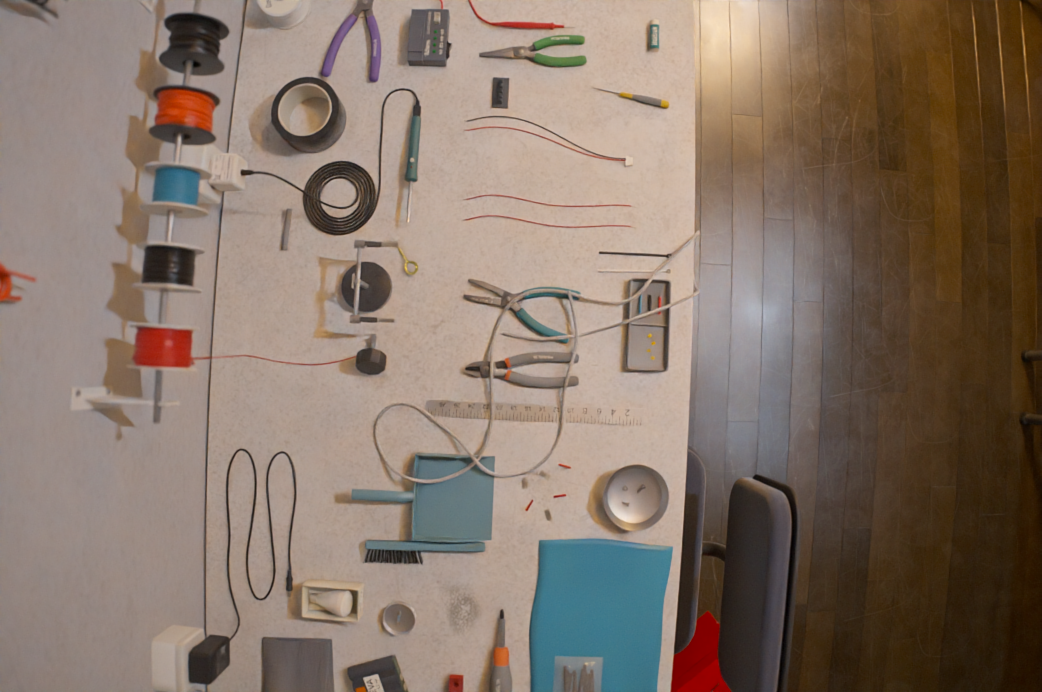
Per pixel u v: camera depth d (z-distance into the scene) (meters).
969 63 1.810
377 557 1.002
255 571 1.016
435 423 1.027
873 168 1.795
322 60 1.048
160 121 0.700
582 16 1.052
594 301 1.024
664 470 1.025
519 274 1.036
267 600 1.015
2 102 0.545
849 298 1.781
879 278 1.783
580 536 1.021
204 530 1.025
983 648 1.743
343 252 1.036
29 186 0.593
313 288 1.034
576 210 1.040
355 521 1.020
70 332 0.675
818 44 1.809
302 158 1.041
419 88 1.046
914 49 1.810
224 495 1.021
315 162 1.041
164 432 0.894
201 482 1.014
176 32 0.705
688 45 1.051
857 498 1.760
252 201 1.039
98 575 0.730
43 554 0.631
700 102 1.799
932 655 1.743
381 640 1.013
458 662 1.012
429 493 1.020
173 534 0.921
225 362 1.029
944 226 1.790
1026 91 1.808
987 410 1.770
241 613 1.014
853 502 1.759
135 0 0.739
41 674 0.619
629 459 1.026
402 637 1.014
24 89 0.572
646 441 1.027
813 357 1.774
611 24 1.052
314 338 1.031
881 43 1.810
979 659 1.742
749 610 1.011
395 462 1.024
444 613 1.015
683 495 1.024
